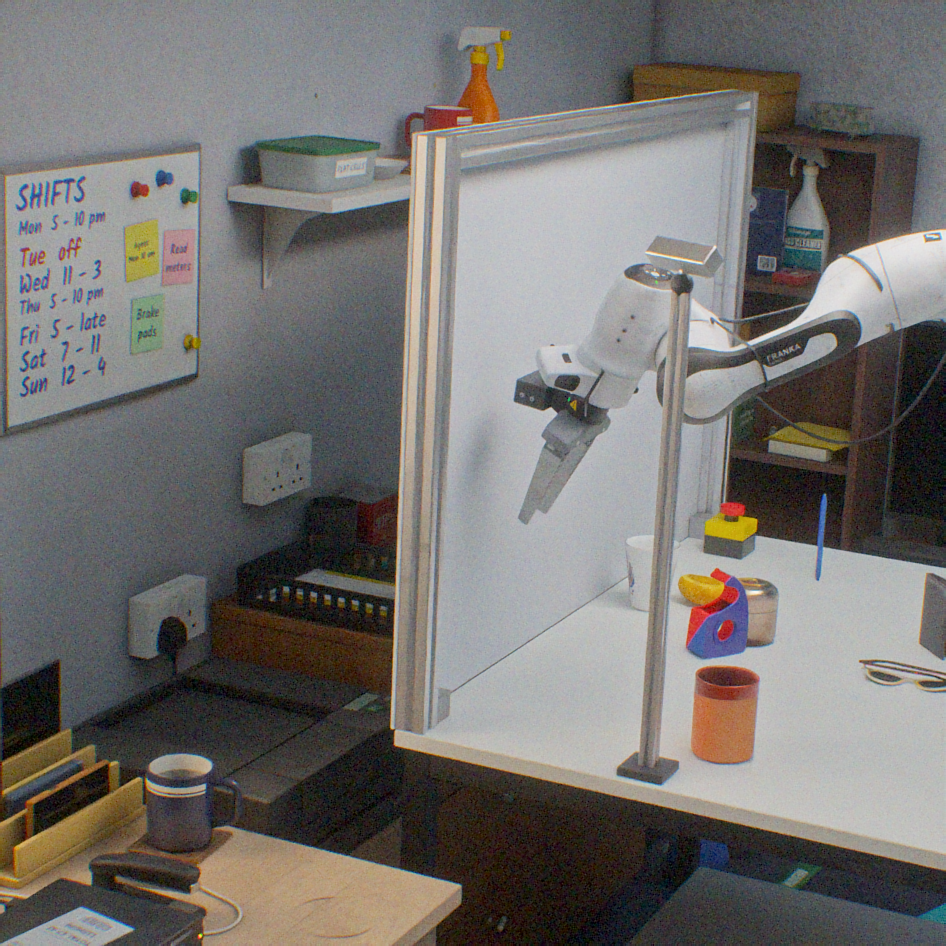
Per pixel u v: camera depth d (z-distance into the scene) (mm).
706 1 4525
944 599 3063
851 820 2503
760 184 4541
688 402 2605
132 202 2917
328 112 3386
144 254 2959
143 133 2939
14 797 2492
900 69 4389
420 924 2429
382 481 3751
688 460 3565
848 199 4470
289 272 3352
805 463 4393
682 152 3316
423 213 2521
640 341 2657
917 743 2755
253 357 3293
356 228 3526
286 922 2401
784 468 4657
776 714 2826
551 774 2615
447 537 2749
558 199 2908
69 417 2885
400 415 3775
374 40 3484
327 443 3549
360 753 2894
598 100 4364
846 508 4365
